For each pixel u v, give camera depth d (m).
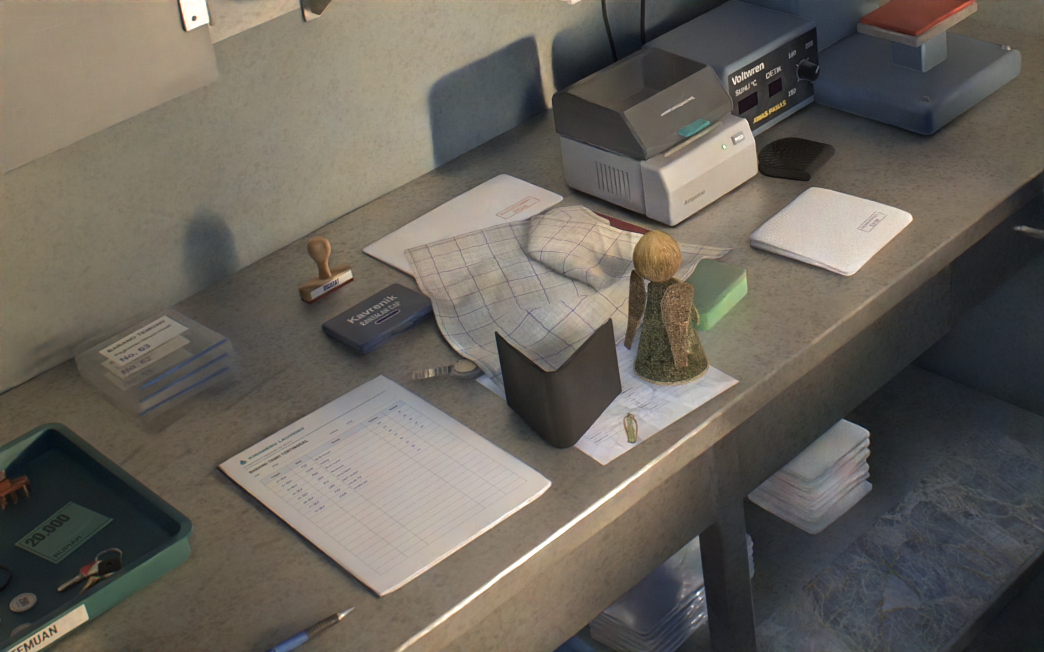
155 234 1.986
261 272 2.077
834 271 1.957
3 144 1.514
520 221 2.129
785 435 1.884
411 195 2.231
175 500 1.667
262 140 2.075
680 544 1.779
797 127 2.315
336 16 2.121
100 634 1.492
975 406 2.807
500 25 2.338
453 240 2.096
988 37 2.536
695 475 1.772
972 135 2.246
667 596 2.340
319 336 1.929
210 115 2.009
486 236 2.099
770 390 1.789
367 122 2.196
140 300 1.989
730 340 1.849
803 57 2.327
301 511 1.629
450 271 2.035
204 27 1.651
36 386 1.879
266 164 2.088
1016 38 2.523
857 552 2.498
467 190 2.230
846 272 1.945
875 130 2.285
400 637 1.461
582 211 2.131
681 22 2.627
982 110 2.312
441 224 2.141
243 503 1.654
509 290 1.974
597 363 1.720
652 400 1.757
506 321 1.906
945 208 2.073
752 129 2.276
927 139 2.247
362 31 2.157
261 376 1.862
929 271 1.985
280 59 2.070
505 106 2.379
